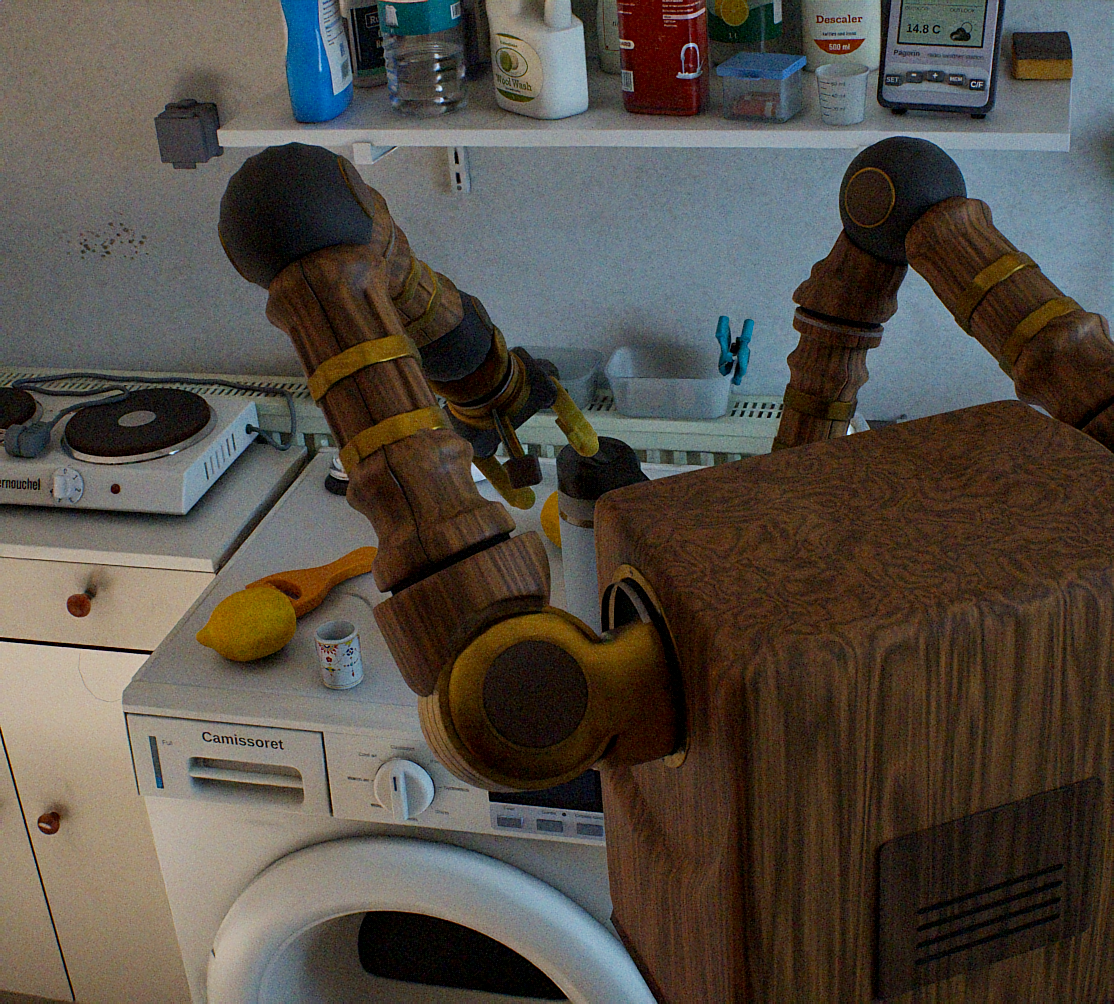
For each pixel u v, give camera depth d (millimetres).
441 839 1796
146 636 2136
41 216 2374
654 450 2193
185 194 2305
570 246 2205
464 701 1006
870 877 1026
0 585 2157
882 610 975
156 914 2355
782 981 1037
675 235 2164
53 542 2114
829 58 1927
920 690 979
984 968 1093
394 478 1040
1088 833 1071
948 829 1028
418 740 1743
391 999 2014
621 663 1025
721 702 951
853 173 1313
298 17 1864
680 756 1059
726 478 1124
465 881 1760
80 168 2326
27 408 2273
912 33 1753
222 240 1095
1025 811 1044
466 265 2252
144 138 2282
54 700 2222
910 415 2196
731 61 1796
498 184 2191
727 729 954
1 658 2212
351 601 1947
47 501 2160
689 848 1088
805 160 2081
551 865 1776
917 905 1046
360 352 1056
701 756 1026
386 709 1759
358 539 2071
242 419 2256
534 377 1457
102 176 2323
